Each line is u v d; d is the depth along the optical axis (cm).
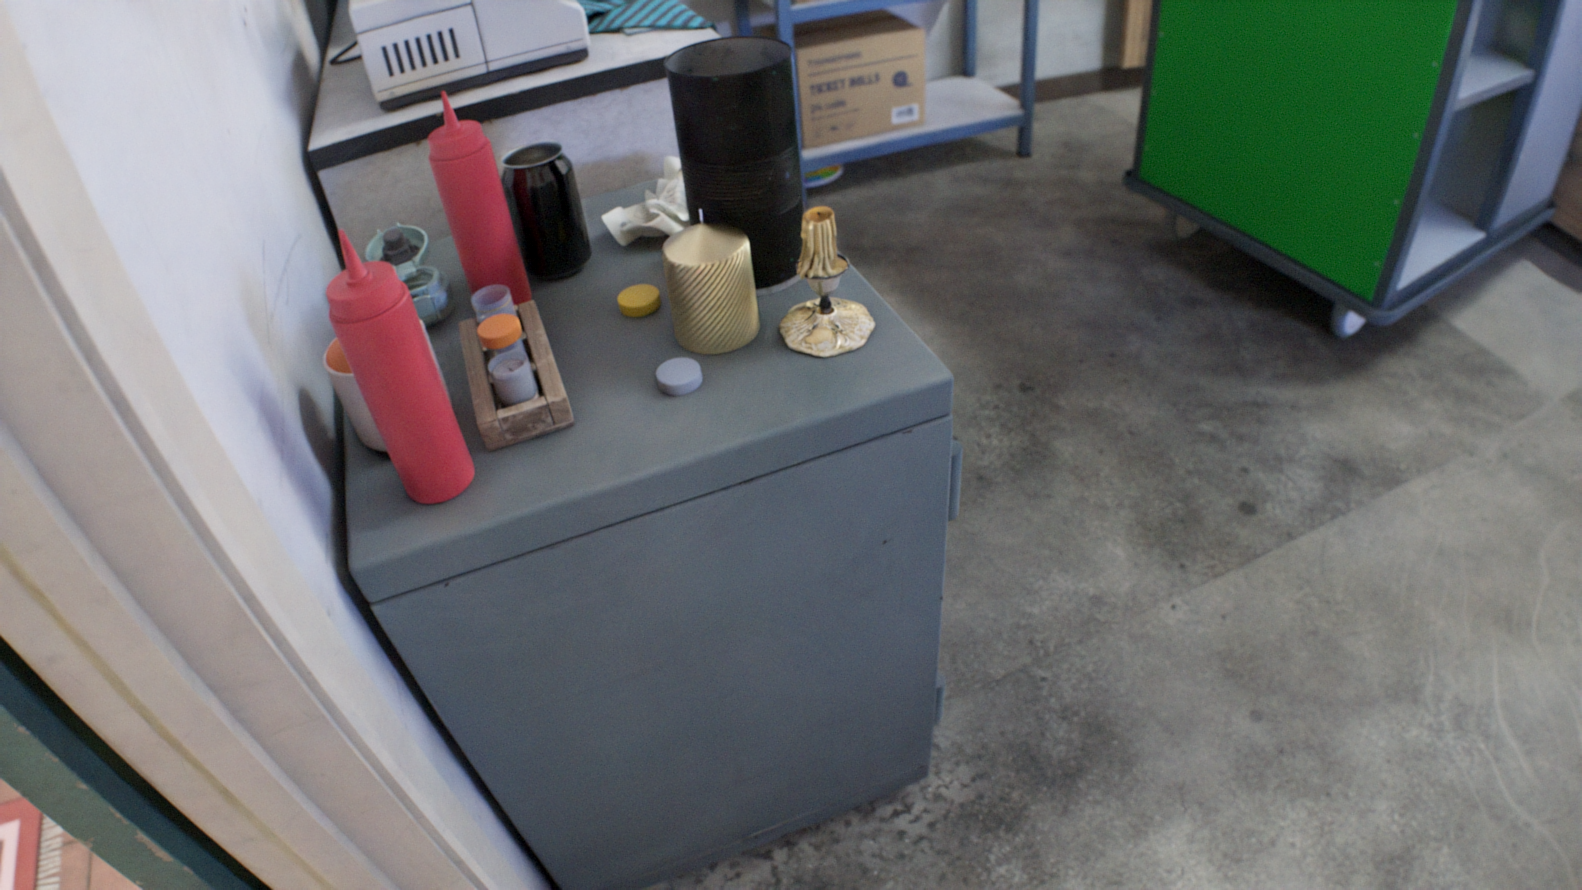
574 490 63.1
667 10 107.1
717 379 71.1
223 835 51.2
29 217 27.7
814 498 71.9
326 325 81.2
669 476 64.8
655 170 103.9
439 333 79.4
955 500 81.4
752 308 73.3
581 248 83.5
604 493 63.5
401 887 61.8
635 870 99.1
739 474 67.3
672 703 81.5
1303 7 144.2
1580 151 180.7
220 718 43.9
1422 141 135.9
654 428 67.3
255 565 42.4
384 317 53.0
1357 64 140.2
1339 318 170.3
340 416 76.7
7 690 39.8
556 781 82.5
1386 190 146.0
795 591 78.1
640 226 85.8
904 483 74.9
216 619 41.4
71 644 38.5
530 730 76.4
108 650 38.3
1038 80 270.3
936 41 250.9
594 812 88.2
